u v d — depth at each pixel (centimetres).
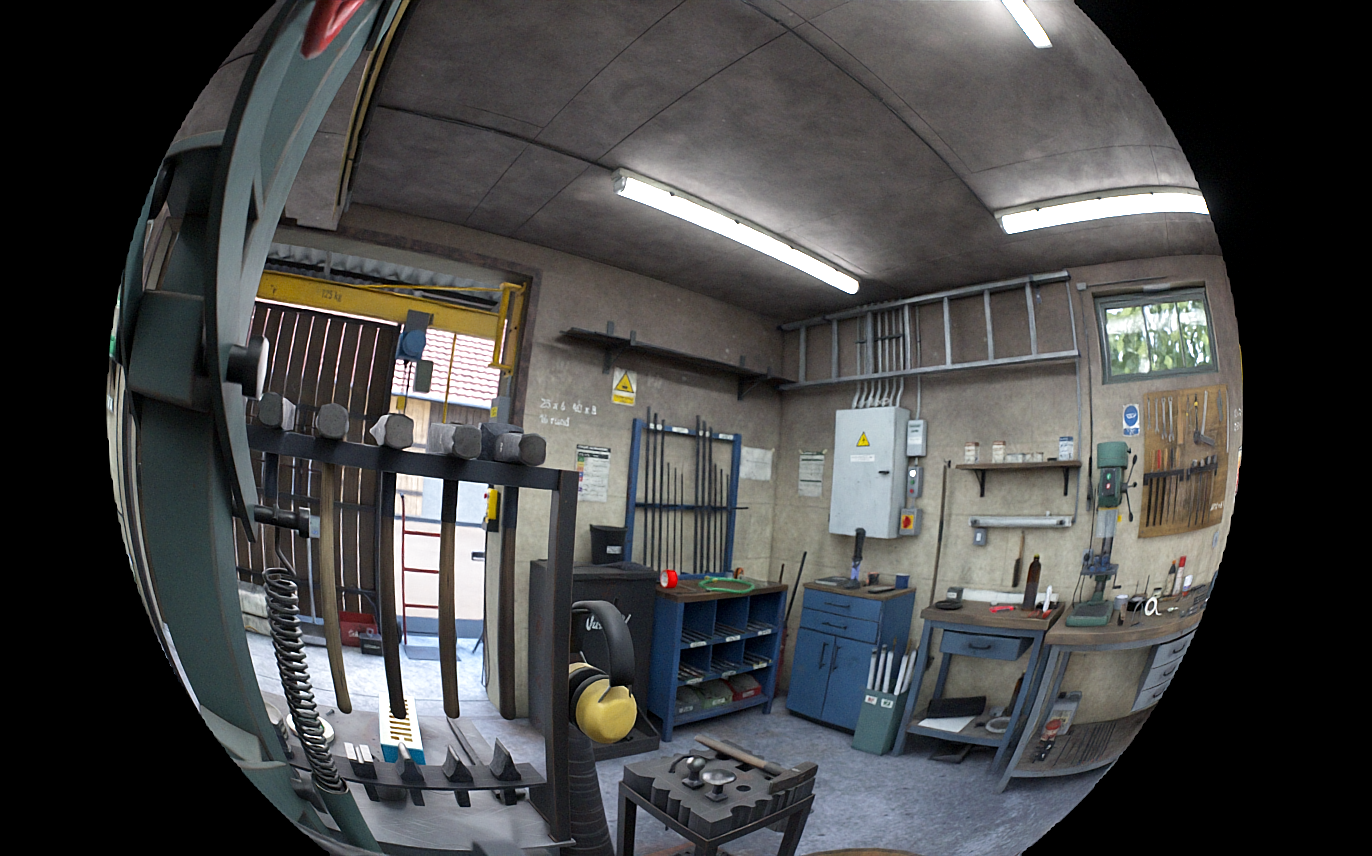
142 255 12.2
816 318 356.8
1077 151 124.5
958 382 277.3
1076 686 169.4
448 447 55.8
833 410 350.1
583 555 290.5
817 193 209.0
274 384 304.5
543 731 237.2
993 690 215.7
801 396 374.3
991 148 147.2
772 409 383.2
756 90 147.1
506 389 289.9
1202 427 130.2
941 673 241.6
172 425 19.5
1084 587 188.3
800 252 262.6
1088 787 76.0
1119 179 124.5
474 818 57.7
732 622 298.2
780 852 105.4
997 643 191.1
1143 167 104.6
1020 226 179.9
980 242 221.8
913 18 97.0
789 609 332.5
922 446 286.4
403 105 148.8
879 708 228.9
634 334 288.3
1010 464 226.1
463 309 274.3
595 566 260.4
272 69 10.1
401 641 328.6
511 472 61.5
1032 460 221.3
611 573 255.4
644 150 189.5
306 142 30.4
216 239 13.4
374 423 355.2
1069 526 202.8
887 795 172.1
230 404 22.3
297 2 6.9
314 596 308.2
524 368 277.8
